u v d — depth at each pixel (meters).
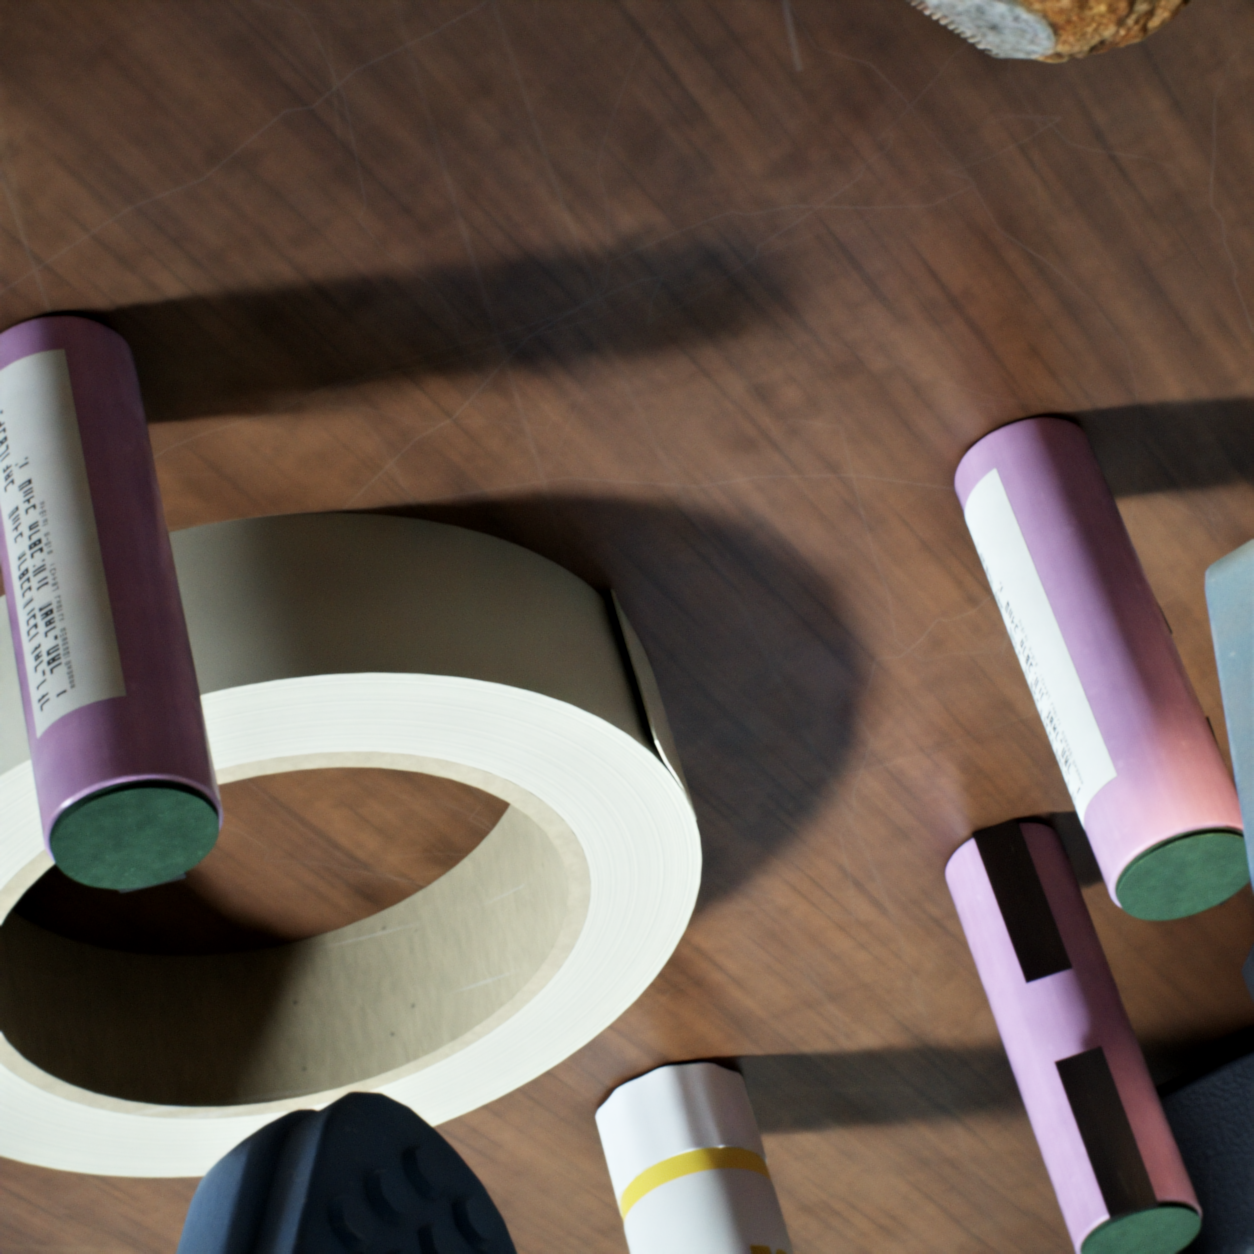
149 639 0.352
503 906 0.470
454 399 0.405
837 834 0.498
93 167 0.363
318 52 0.358
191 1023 0.476
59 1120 0.461
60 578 0.356
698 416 0.418
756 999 0.529
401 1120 0.182
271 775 0.455
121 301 0.380
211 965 0.483
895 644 0.464
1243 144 0.403
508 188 0.380
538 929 0.461
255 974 0.483
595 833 0.438
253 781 0.455
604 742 0.423
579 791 0.430
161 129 0.361
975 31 0.364
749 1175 0.528
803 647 0.460
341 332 0.392
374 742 0.412
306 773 0.456
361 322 0.391
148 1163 0.475
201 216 0.372
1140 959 0.547
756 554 0.442
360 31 0.357
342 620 0.405
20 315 0.378
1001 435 0.432
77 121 0.358
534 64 0.366
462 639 0.410
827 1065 0.550
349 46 0.358
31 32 0.347
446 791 0.467
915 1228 0.602
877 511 0.441
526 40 0.364
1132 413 0.437
